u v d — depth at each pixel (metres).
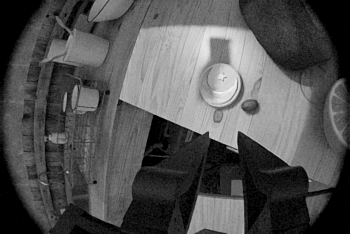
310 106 0.167
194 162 0.083
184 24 0.320
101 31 0.627
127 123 0.511
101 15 0.432
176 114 0.318
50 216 0.817
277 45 0.159
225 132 0.254
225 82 0.247
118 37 0.502
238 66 0.244
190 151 0.095
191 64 0.303
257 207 0.076
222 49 0.263
